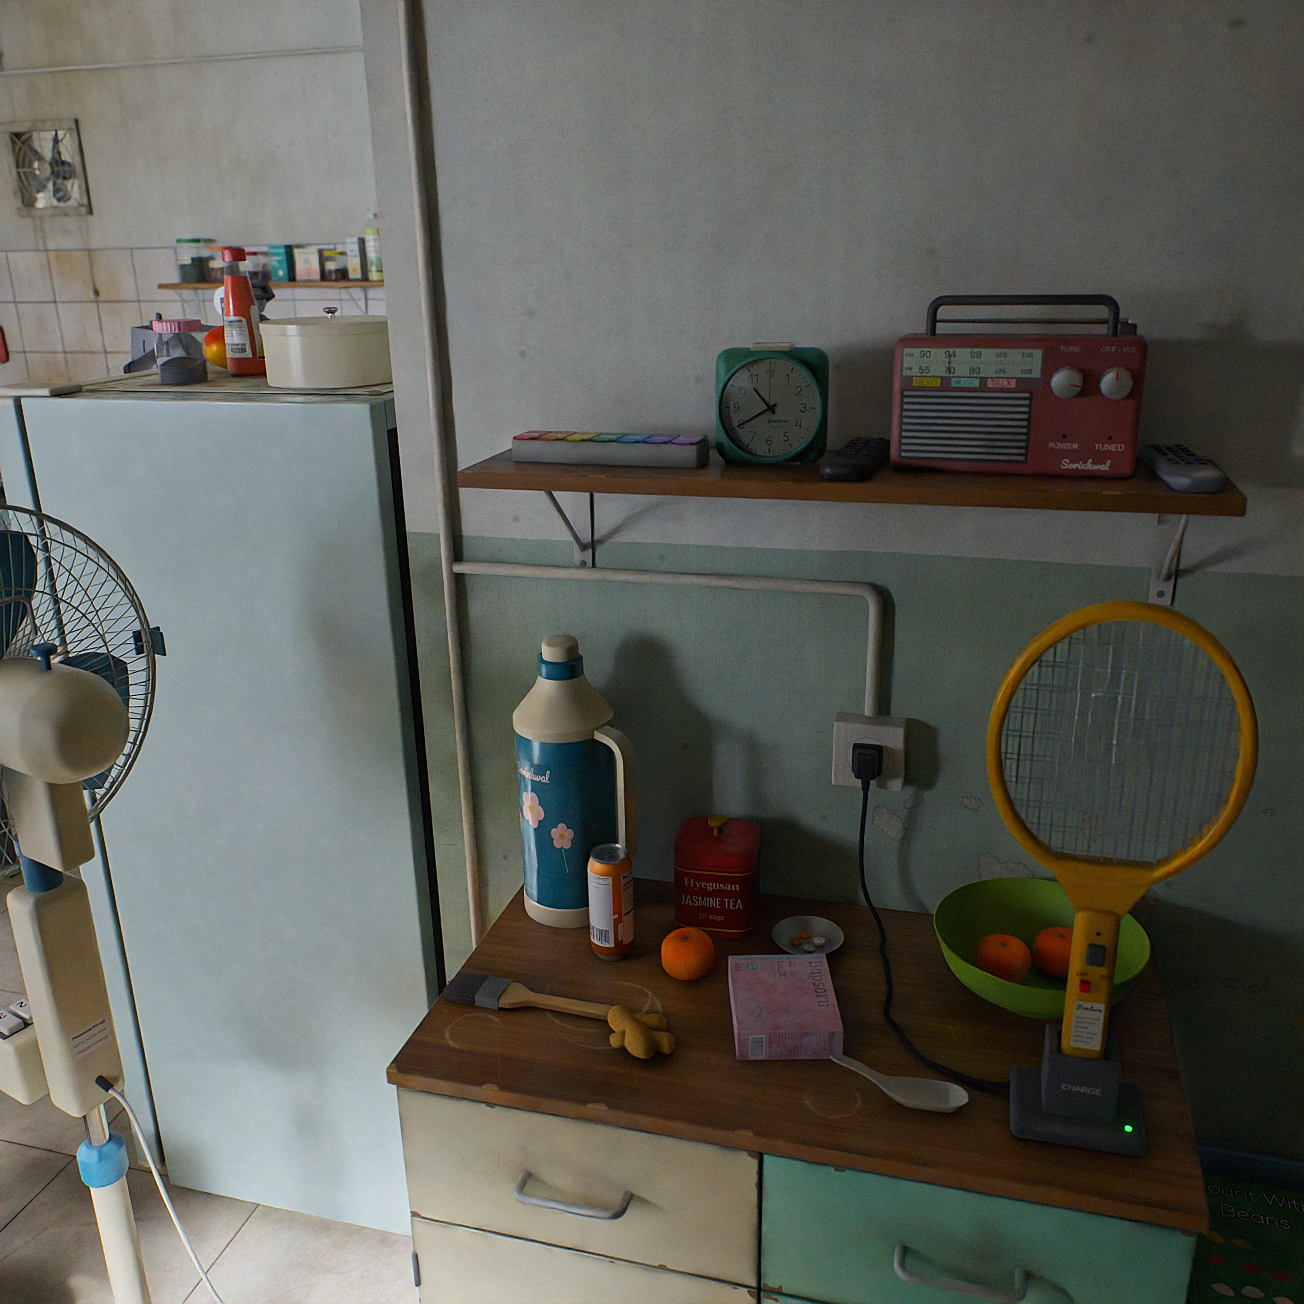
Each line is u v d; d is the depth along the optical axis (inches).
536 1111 47.48
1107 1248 42.24
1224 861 54.29
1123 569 51.39
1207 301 47.25
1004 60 46.48
